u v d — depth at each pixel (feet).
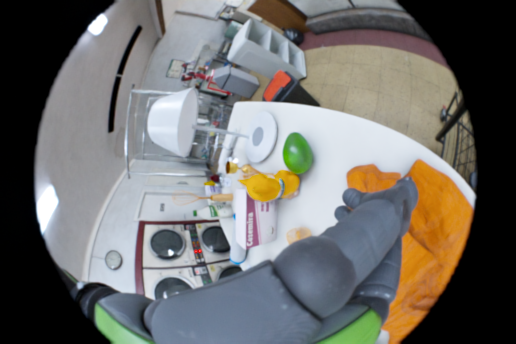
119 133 6.130
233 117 2.297
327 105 3.355
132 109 7.497
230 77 5.755
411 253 0.193
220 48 8.217
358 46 1.817
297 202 1.035
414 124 1.184
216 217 1.913
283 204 1.168
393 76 1.300
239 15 6.143
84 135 1.994
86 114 1.733
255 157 1.498
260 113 1.454
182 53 7.820
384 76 1.548
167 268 3.832
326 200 0.814
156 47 5.835
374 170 0.493
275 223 1.200
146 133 10.107
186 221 6.804
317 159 0.895
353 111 2.655
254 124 1.556
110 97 3.423
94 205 3.092
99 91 2.107
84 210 2.063
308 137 0.965
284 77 2.748
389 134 0.443
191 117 1.098
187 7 3.964
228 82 6.048
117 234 3.579
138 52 3.872
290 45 3.519
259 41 3.368
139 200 6.400
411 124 1.263
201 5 4.475
